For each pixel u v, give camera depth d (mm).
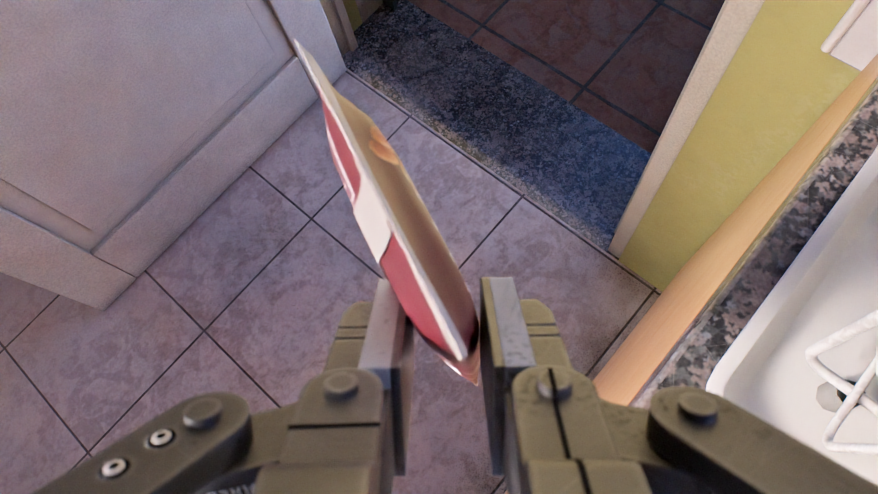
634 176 1237
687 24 1347
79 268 1137
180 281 1280
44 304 1301
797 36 517
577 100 1314
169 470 70
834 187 299
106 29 892
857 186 280
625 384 396
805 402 264
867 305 274
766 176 654
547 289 1178
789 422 262
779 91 578
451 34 1415
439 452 1098
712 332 282
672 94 1291
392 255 100
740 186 734
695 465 72
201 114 1147
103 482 68
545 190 1250
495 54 1381
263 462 78
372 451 72
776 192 404
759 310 266
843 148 306
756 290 287
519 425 76
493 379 94
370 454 72
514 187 1261
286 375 1182
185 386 1199
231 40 1092
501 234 1229
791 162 473
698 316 302
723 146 698
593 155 1264
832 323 273
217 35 1060
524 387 84
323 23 1243
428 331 98
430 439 1108
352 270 1241
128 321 1263
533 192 1252
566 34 1376
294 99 1323
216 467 75
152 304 1269
